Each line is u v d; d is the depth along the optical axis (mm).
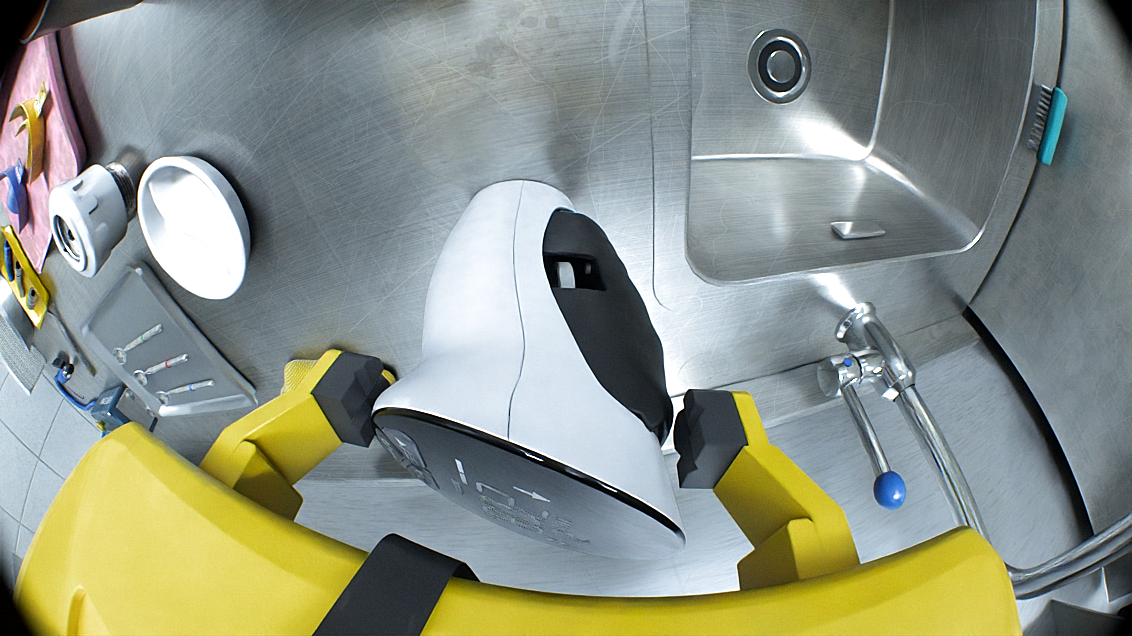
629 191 167
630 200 171
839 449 256
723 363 285
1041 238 150
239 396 242
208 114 90
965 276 247
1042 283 159
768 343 274
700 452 62
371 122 123
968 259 225
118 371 178
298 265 167
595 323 92
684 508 253
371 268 179
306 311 192
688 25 108
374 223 160
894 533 186
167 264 121
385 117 123
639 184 165
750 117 313
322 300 188
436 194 155
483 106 129
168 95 70
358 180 141
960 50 131
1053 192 114
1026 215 167
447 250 117
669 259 199
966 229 215
